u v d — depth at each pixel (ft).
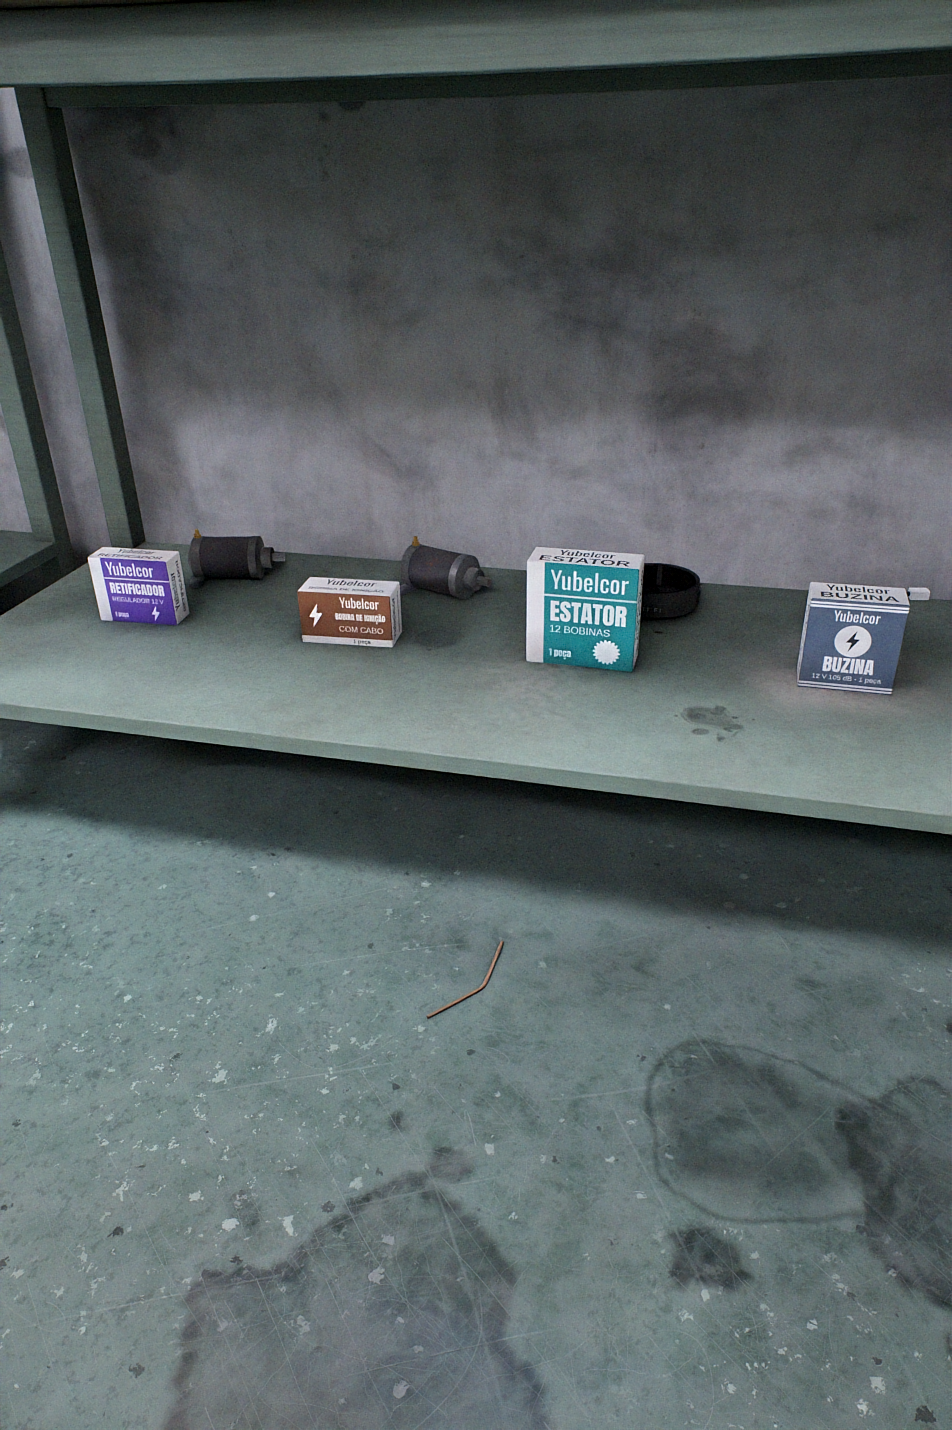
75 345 4.895
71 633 4.434
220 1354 2.426
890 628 3.663
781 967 3.490
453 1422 2.289
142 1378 2.387
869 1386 2.341
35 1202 2.783
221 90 4.215
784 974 3.461
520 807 4.357
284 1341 2.447
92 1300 2.547
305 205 4.610
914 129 3.928
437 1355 2.410
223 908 3.821
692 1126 2.940
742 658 4.083
